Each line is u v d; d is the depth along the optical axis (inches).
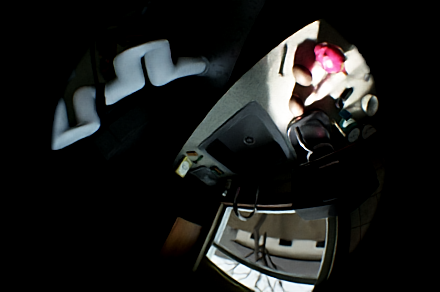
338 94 5.33
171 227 22.23
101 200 30.08
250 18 5.35
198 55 13.11
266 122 14.57
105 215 23.02
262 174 24.34
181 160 33.68
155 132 78.99
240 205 27.04
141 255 18.97
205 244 22.79
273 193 20.64
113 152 41.15
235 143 30.37
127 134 51.61
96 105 4.21
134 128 56.52
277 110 12.38
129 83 6.28
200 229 26.85
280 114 12.60
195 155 30.83
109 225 19.69
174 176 71.75
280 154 21.42
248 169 28.30
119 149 46.41
